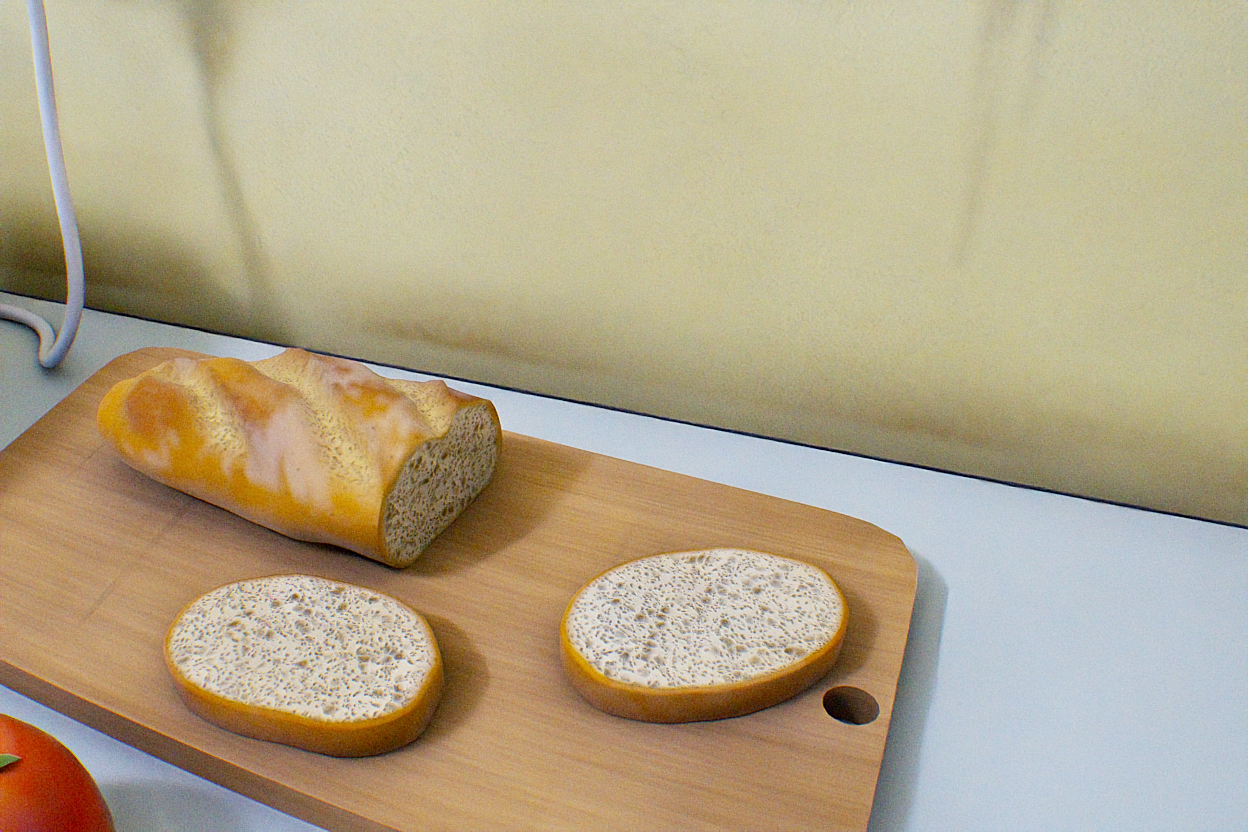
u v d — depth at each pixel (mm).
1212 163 356
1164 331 396
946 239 402
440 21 407
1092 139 365
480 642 332
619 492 392
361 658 306
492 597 348
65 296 544
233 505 356
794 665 310
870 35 368
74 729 313
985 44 358
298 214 475
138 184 490
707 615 325
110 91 465
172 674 299
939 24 359
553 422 451
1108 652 354
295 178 465
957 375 432
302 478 340
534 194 439
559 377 486
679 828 281
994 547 397
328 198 466
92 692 306
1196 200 365
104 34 449
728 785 292
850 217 408
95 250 520
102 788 296
